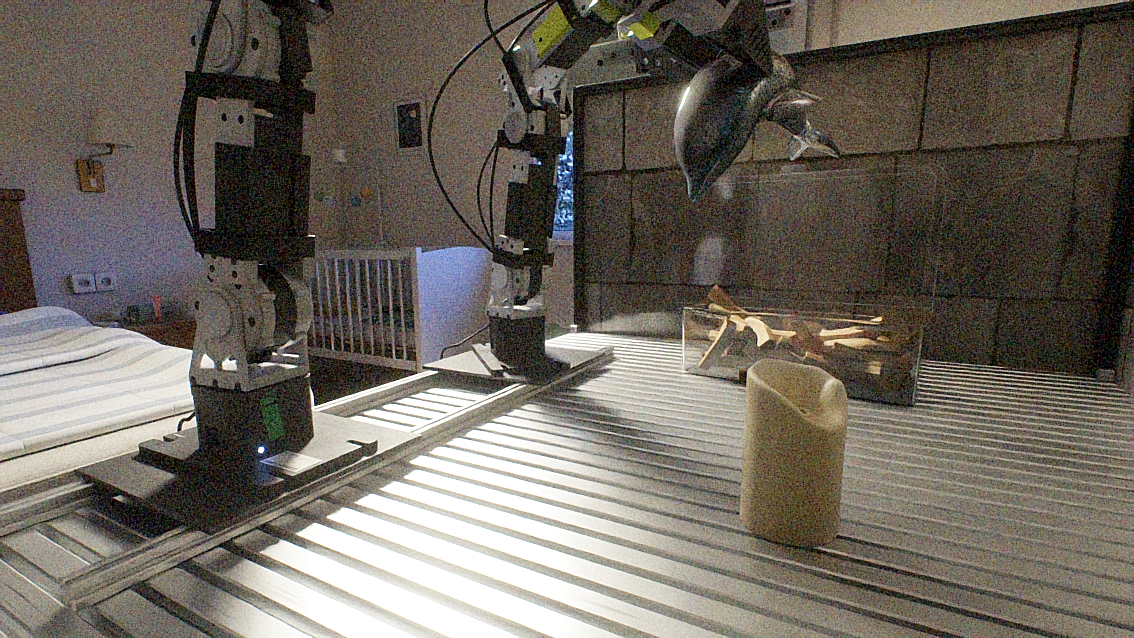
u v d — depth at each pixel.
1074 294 0.925
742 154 1.144
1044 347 0.955
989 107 0.940
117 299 2.742
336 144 3.736
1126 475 0.559
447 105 3.253
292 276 0.551
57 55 2.474
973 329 1.000
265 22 0.452
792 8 0.561
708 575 0.406
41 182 2.463
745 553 0.438
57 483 0.972
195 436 0.594
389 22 3.367
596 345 1.216
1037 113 0.912
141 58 2.746
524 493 0.538
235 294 0.509
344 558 0.438
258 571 0.418
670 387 0.888
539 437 0.681
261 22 0.450
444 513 0.508
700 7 0.347
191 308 3.038
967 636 0.344
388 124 3.500
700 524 0.486
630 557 0.429
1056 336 0.945
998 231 0.961
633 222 1.283
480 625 0.357
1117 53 0.856
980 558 0.423
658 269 1.271
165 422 1.154
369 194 3.315
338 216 3.795
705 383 0.912
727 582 0.398
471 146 3.215
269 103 0.468
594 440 0.671
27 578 0.433
